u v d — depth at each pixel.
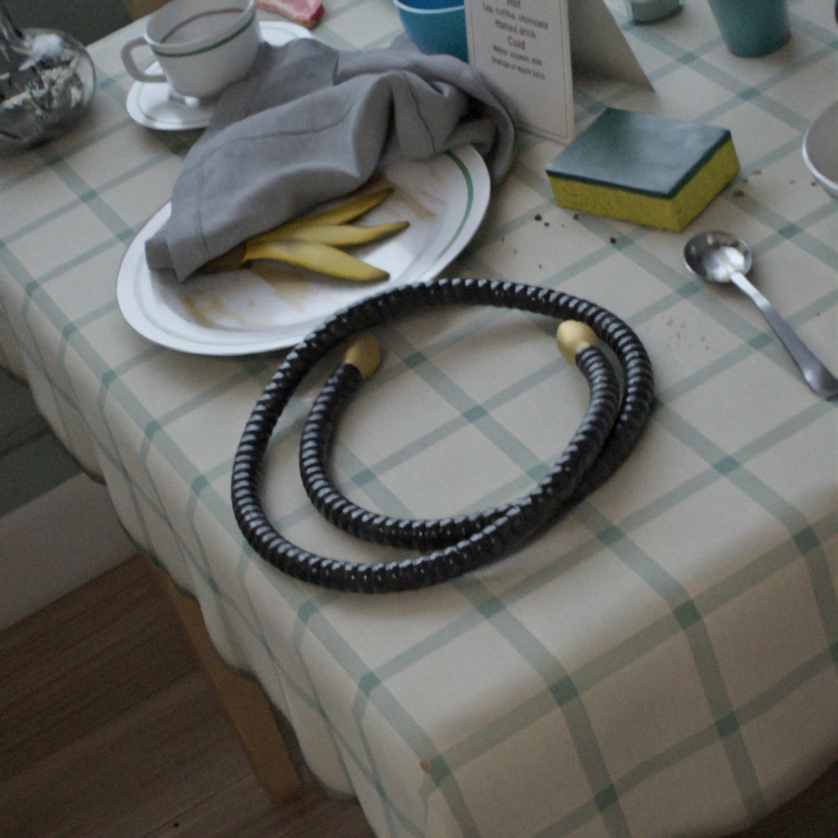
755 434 1.269
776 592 1.204
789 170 1.458
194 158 1.631
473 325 1.424
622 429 1.278
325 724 1.311
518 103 1.578
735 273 1.385
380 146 1.550
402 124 1.535
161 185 1.670
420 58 1.569
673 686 1.197
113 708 2.408
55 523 2.534
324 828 2.189
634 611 1.188
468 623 1.216
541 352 1.383
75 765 2.356
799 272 1.372
